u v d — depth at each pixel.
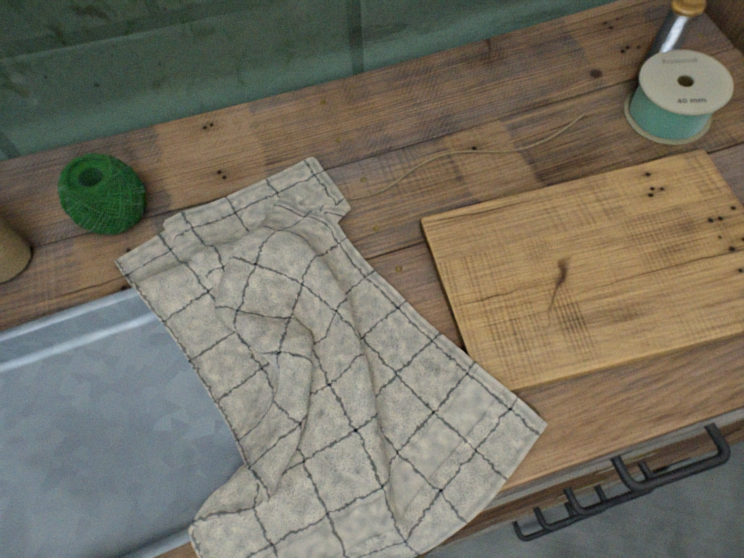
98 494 0.480
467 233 0.571
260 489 0.441
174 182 0.627
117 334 0.543
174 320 0.534
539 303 0.535
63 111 0.639
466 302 0.537
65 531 0.469
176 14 0.590
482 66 0.697
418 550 0.477
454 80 0.688
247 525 0.438
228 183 0.625
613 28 0.719
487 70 0.694
